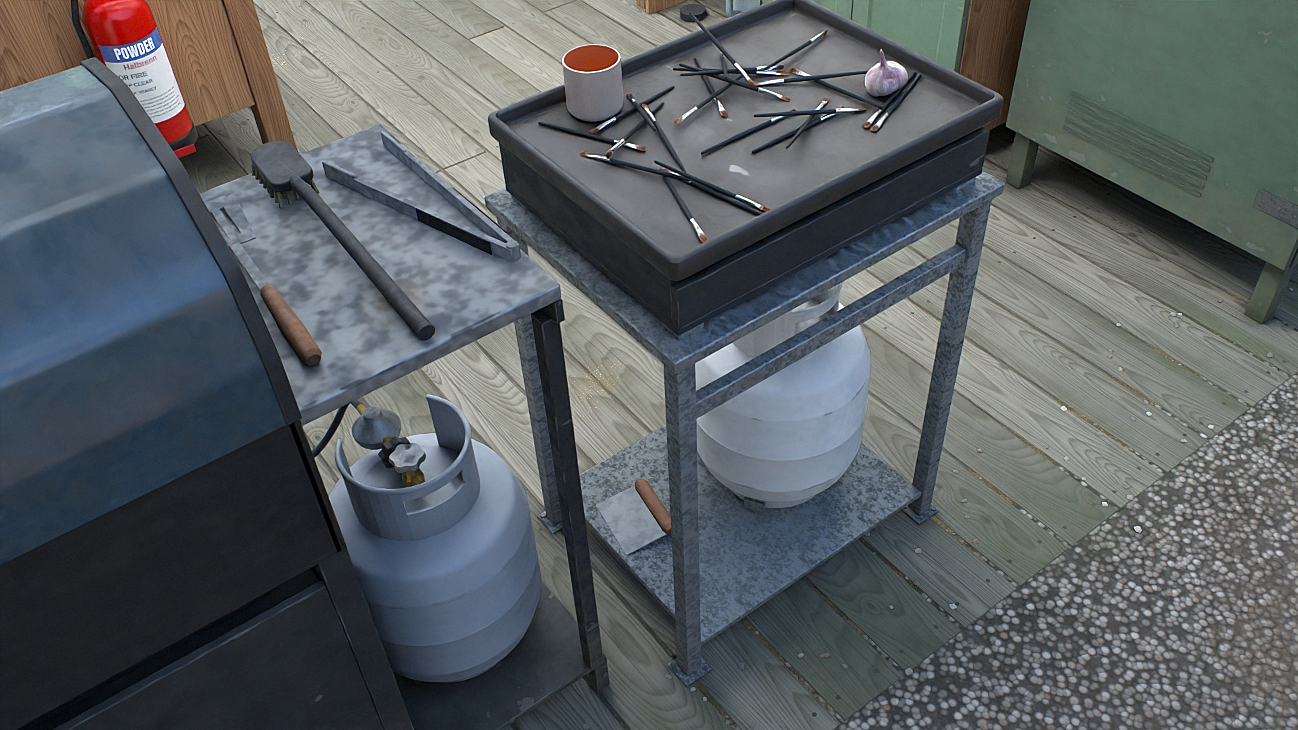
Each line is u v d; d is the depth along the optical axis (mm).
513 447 2299
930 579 2020
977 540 2076
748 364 1531
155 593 1113
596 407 2372
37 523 982
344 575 1270
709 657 1925
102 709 1163
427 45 3572
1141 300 2540
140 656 1146
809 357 1827
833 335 1595
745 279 1415
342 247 1338
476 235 1312
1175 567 2017
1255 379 2345
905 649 1919
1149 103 2410
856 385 1858
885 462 2226
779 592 1939
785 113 1522
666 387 1453
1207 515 2098
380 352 1200
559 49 3514
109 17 2470
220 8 2763
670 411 1476
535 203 1574
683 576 1703
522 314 1259
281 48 3601
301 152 3147
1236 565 2014
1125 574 2011
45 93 1093
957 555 2055
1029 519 2108
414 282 1283
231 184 1446
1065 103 2589
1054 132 2652
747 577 1954
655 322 1435
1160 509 2113
